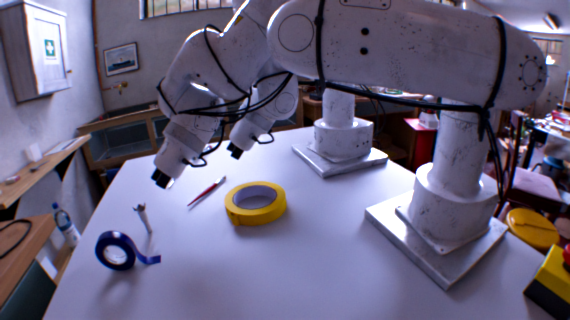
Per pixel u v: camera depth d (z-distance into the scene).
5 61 0.477
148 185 0.511
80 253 0.279
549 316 0.141
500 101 0.143
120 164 1.347
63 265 0.647
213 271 0.287
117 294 0.225
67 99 1.003
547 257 0.171
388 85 0.175
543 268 0.161
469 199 0.254
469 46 0.130
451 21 0.130
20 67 0.526
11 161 0.524
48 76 0.676
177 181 0.529
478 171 0.252
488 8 2.834
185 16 1.586
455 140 0.254
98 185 1.338
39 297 0.246
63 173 0.884
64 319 0.165
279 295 0.254
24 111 0.615
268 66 0.373
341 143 0.553
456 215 0.260
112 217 0.384
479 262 0.254
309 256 0.314
